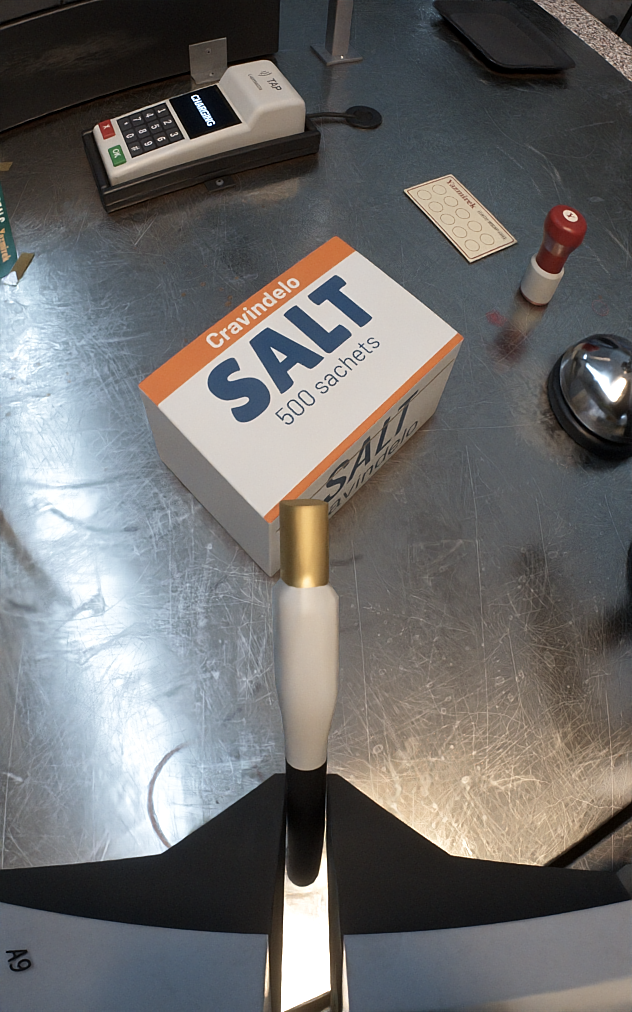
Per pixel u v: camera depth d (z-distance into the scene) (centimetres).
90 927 5.7
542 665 34.4
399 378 32.1
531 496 38.7
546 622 35.4
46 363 40.0
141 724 31.5
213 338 32.3
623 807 31.2
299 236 46.1
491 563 36.7
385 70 57.7
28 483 36.4
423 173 50.6
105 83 51.4
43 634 32.9
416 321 33.7
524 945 5.6
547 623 35.4
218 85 48.4
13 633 32.7
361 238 46.5
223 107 46.9
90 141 46.8
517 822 30.7
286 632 9.7
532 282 43.6
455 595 35.7
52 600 33.7
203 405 30.6
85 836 28.8
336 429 30.6
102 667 32.5
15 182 47.5
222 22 51.3
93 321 41.6
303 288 34.1
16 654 32.3
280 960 8.2
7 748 30.2
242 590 34.9
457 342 33.4
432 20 64.4
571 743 32.6
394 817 9.6
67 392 39.2
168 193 47.3
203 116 46.4
